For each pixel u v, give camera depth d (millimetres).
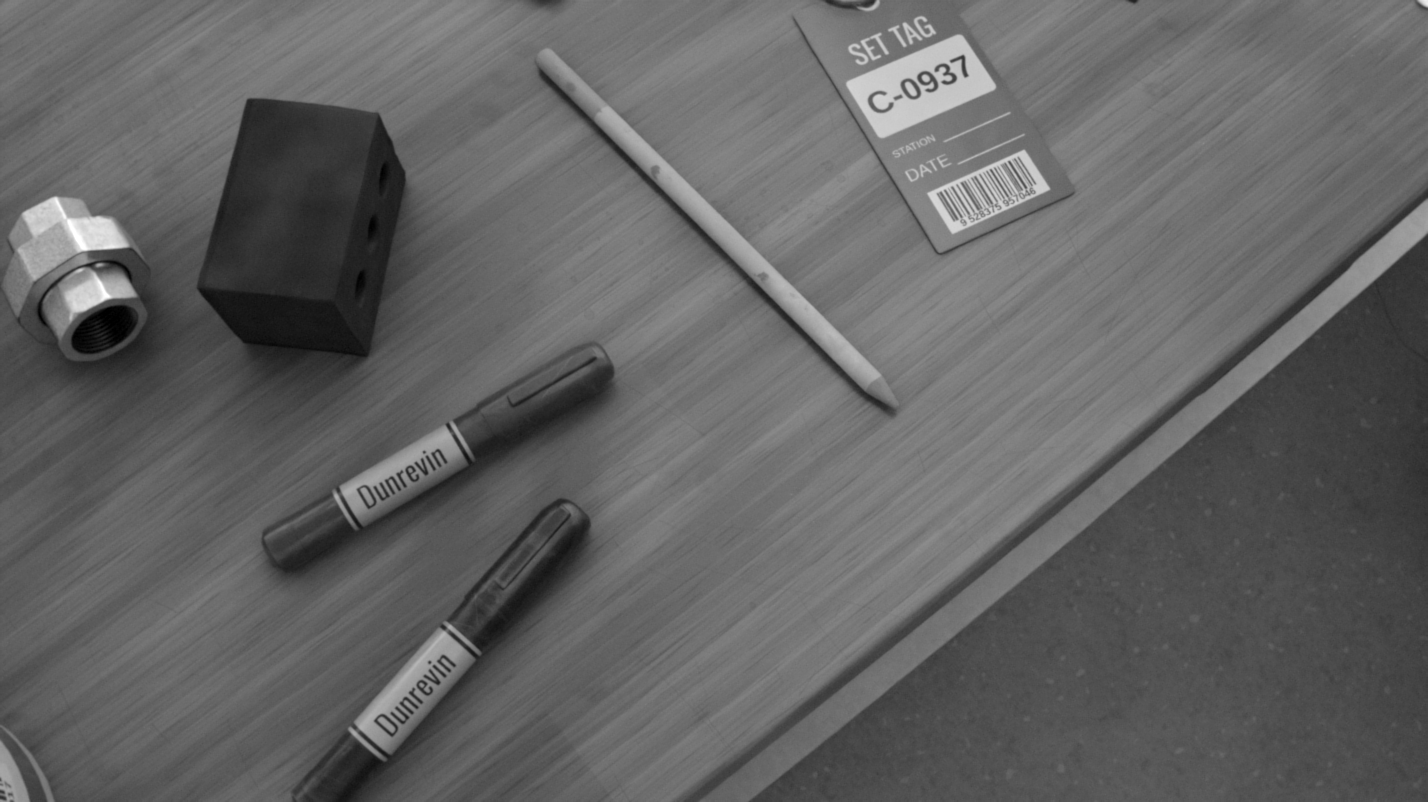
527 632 515
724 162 579
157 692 508
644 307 558
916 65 593
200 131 589
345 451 539
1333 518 1410
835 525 527
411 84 595
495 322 557
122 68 601
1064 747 1337
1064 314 554
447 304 559
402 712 489
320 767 483
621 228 570
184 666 511
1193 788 1321
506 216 572
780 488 532
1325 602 1380
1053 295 557
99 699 507
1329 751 1330
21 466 539
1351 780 1319
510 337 554
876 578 520
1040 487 531
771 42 599
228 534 528
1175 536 1406
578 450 538
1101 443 536
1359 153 578
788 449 537
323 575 523
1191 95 588
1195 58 594
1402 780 1318
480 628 499
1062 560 1400
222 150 585
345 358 552
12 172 584
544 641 513
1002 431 538
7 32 609
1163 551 1401
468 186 577
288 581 522
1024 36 598
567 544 511
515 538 527
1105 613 1381
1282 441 1439
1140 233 566
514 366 550
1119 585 1390
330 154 525
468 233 570
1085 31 599
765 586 519
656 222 570
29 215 531
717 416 542
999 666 1365
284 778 497
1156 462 1182
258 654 513
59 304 517
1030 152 578
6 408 547
